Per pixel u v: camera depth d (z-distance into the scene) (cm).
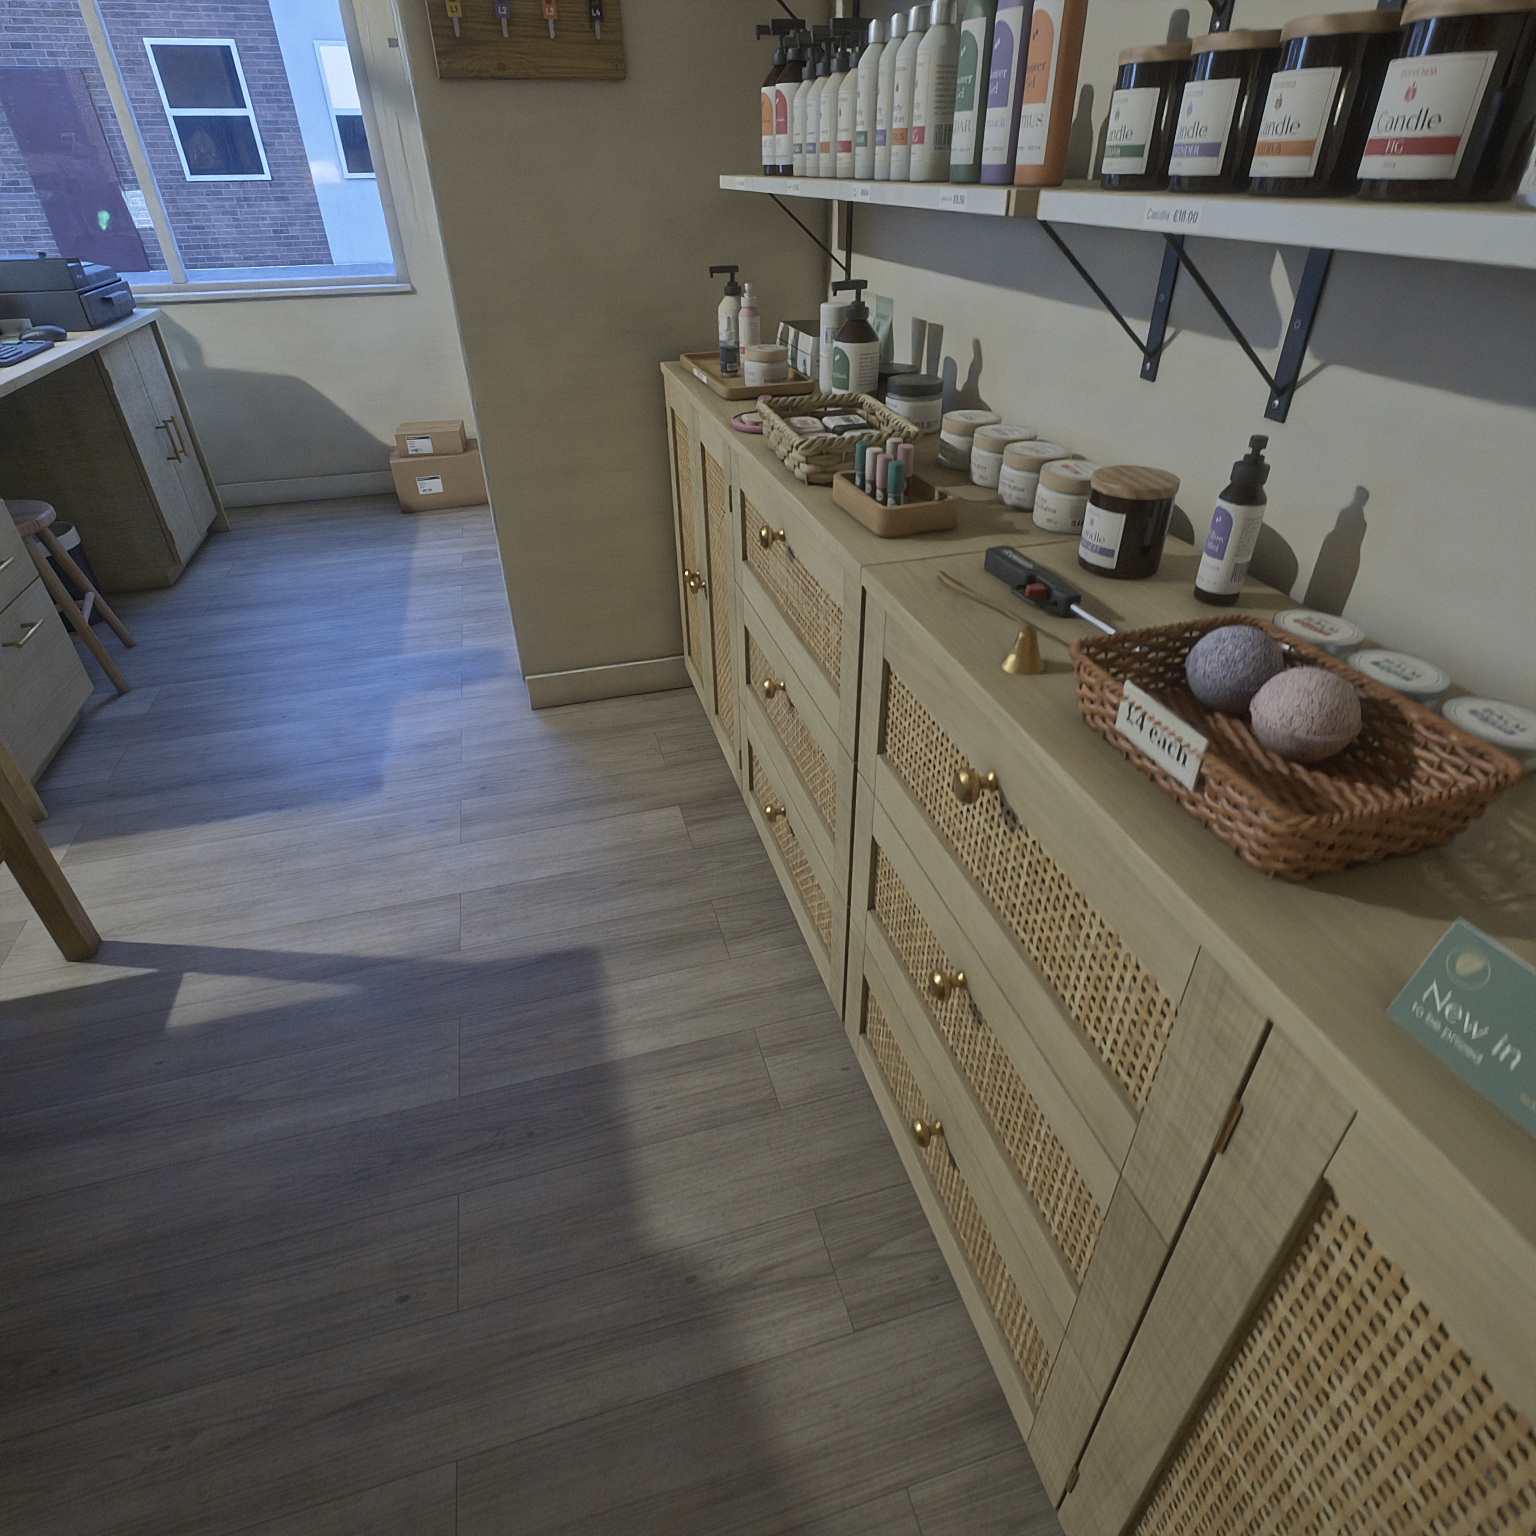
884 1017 115.9
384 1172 124.0
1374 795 58.6
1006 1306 91.3
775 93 145.4
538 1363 104.0
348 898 170.3
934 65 97.1
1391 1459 45.1
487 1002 148.8
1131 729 60.0
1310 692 58.2
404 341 352.9
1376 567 78.8
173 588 296.6
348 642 261.5
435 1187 122.1
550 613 217.4
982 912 79.8
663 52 166.2
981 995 82.9
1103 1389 72.1
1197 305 93.8
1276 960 47.4
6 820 141.6
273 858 180.4
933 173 102.3
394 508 362.7
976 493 113.7
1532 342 64.0
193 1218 118.9
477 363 184.8
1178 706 68.4
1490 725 61.6
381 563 313.0
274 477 365.6
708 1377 102.6
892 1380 102.1
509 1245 115.4
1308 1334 65.4
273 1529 91.7
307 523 348.8
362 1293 110.7
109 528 284.0
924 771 89.7
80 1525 92.2
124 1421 99.8
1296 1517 56.7
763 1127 129.0
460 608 280.6
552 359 188.2
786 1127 129.0
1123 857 56.9
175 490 299.8
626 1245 115.2
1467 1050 41.2
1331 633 73.6
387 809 193.7
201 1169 124.7
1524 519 66.5
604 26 160.7
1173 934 54.0
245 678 243.9
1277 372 85.0
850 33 122.6
